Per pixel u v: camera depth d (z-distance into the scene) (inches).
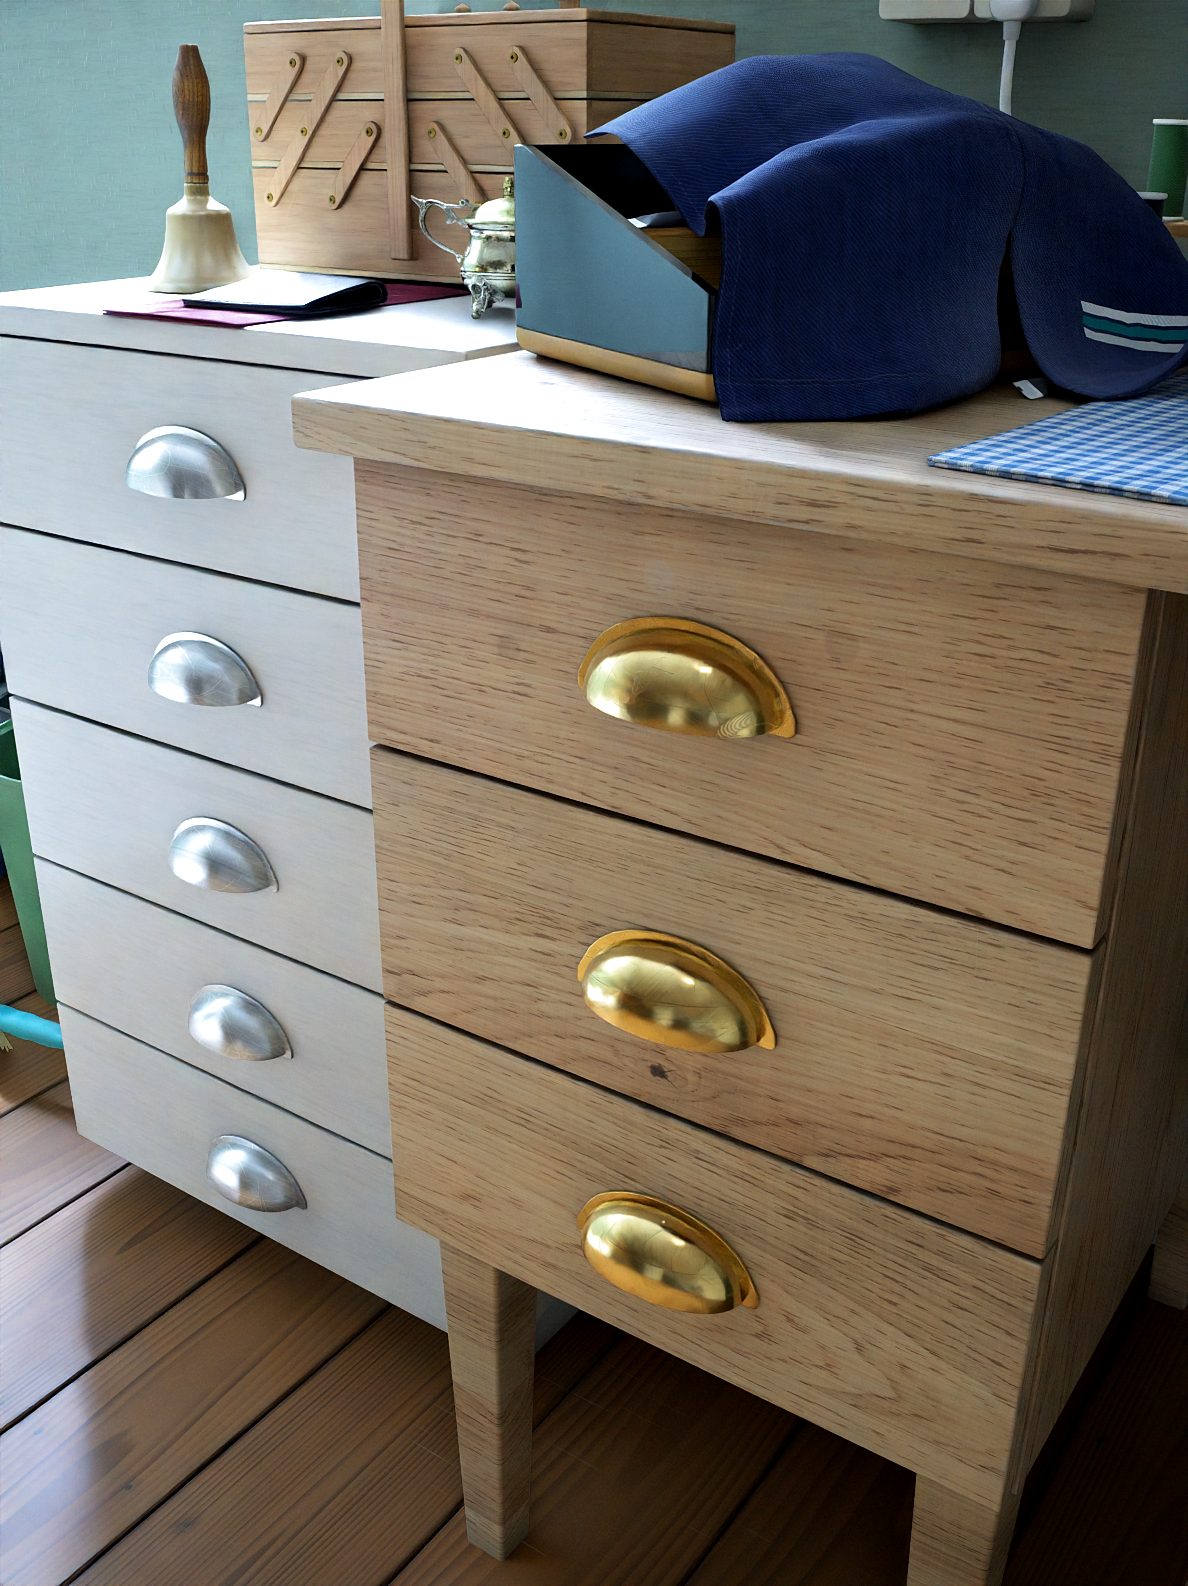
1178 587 19.10
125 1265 48.77
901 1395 27.30
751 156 27.68
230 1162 45.36
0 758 62.46
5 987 64.22
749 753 24.63
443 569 27.04
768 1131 27.04
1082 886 22.08
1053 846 22.13
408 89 40.43
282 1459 41.73
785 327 25.05
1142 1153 29.84
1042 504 19.75
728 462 22.16
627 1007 26.57
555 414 24.95
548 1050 29.55
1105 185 28.74
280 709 38.44
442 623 27.47
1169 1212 46.15
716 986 26.14
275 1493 40.67
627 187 30.68
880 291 25.64
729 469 22.18
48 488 40.87
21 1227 50.37
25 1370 44.57
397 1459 41.78
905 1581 38.27
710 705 23.69
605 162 30.25
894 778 23.27
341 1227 44.39
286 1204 44.81
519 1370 36.72
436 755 28.65
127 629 40.90
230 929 42.67
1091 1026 23.39
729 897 25.82
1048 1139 23.80
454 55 39.06
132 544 39.63
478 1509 38.49
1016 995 23.29
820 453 22.24
